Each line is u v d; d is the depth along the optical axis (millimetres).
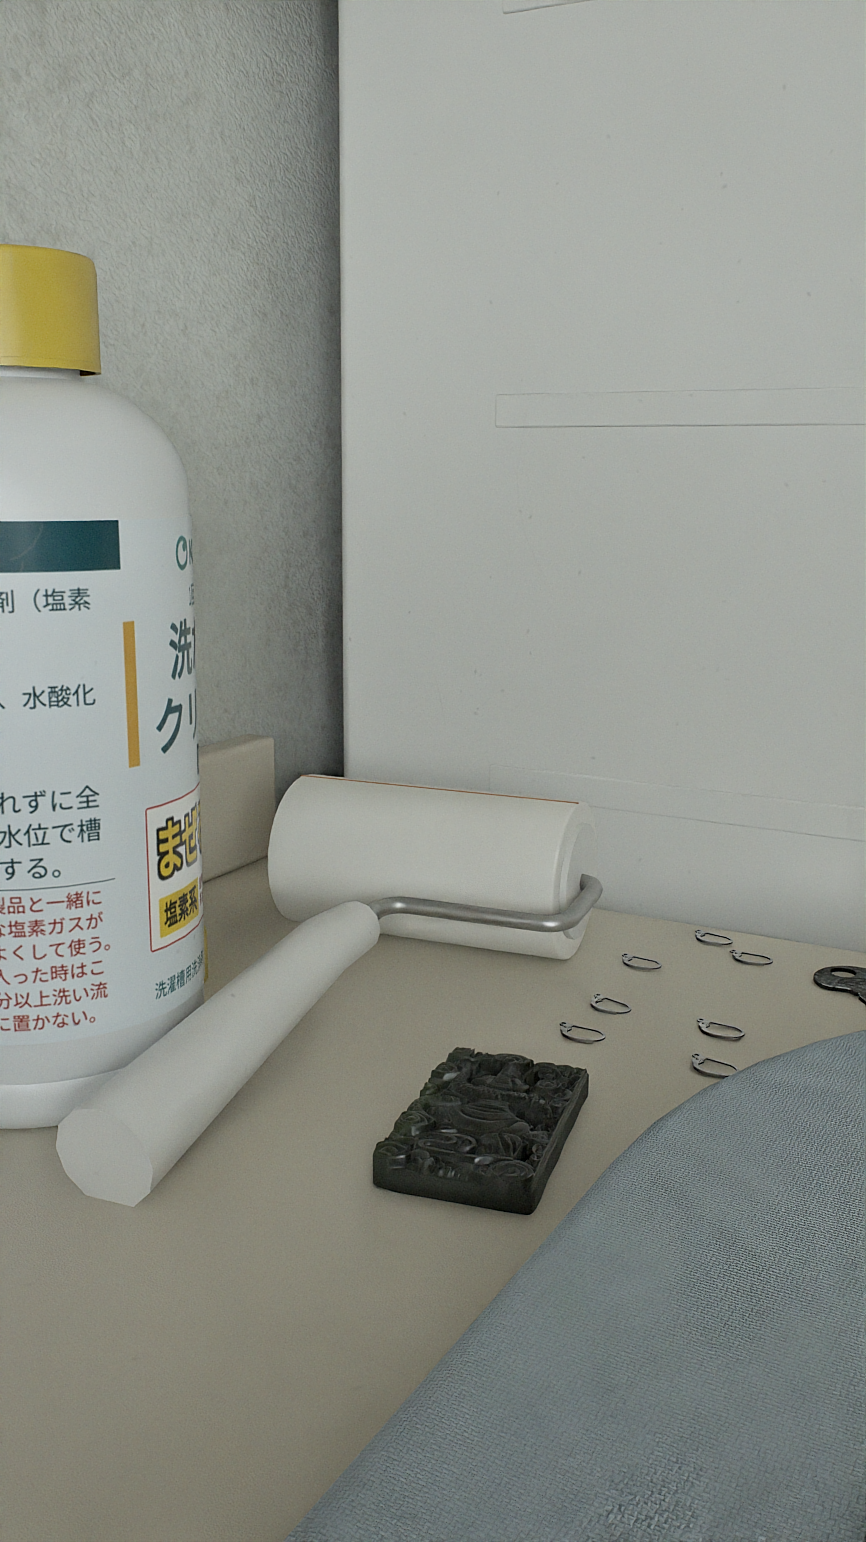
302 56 547
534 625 516
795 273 448
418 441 524
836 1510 176
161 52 475
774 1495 178
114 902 321
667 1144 271
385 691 552
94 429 304
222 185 512
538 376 496
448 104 493
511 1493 178
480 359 506
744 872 495
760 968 440
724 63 446
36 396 302
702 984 426
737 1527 173
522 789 530
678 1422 192
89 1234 285
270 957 360
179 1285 267
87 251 454
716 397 467
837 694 468
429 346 514
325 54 561
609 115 467
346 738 566
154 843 328
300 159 553
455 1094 333
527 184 485
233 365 530
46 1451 222
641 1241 237
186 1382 239
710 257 460
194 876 347
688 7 448
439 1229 288
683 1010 405
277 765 587
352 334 528
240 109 516
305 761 606
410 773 554
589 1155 319
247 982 346
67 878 314
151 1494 213
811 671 470
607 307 480
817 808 477
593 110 469
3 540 294
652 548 488
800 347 452
